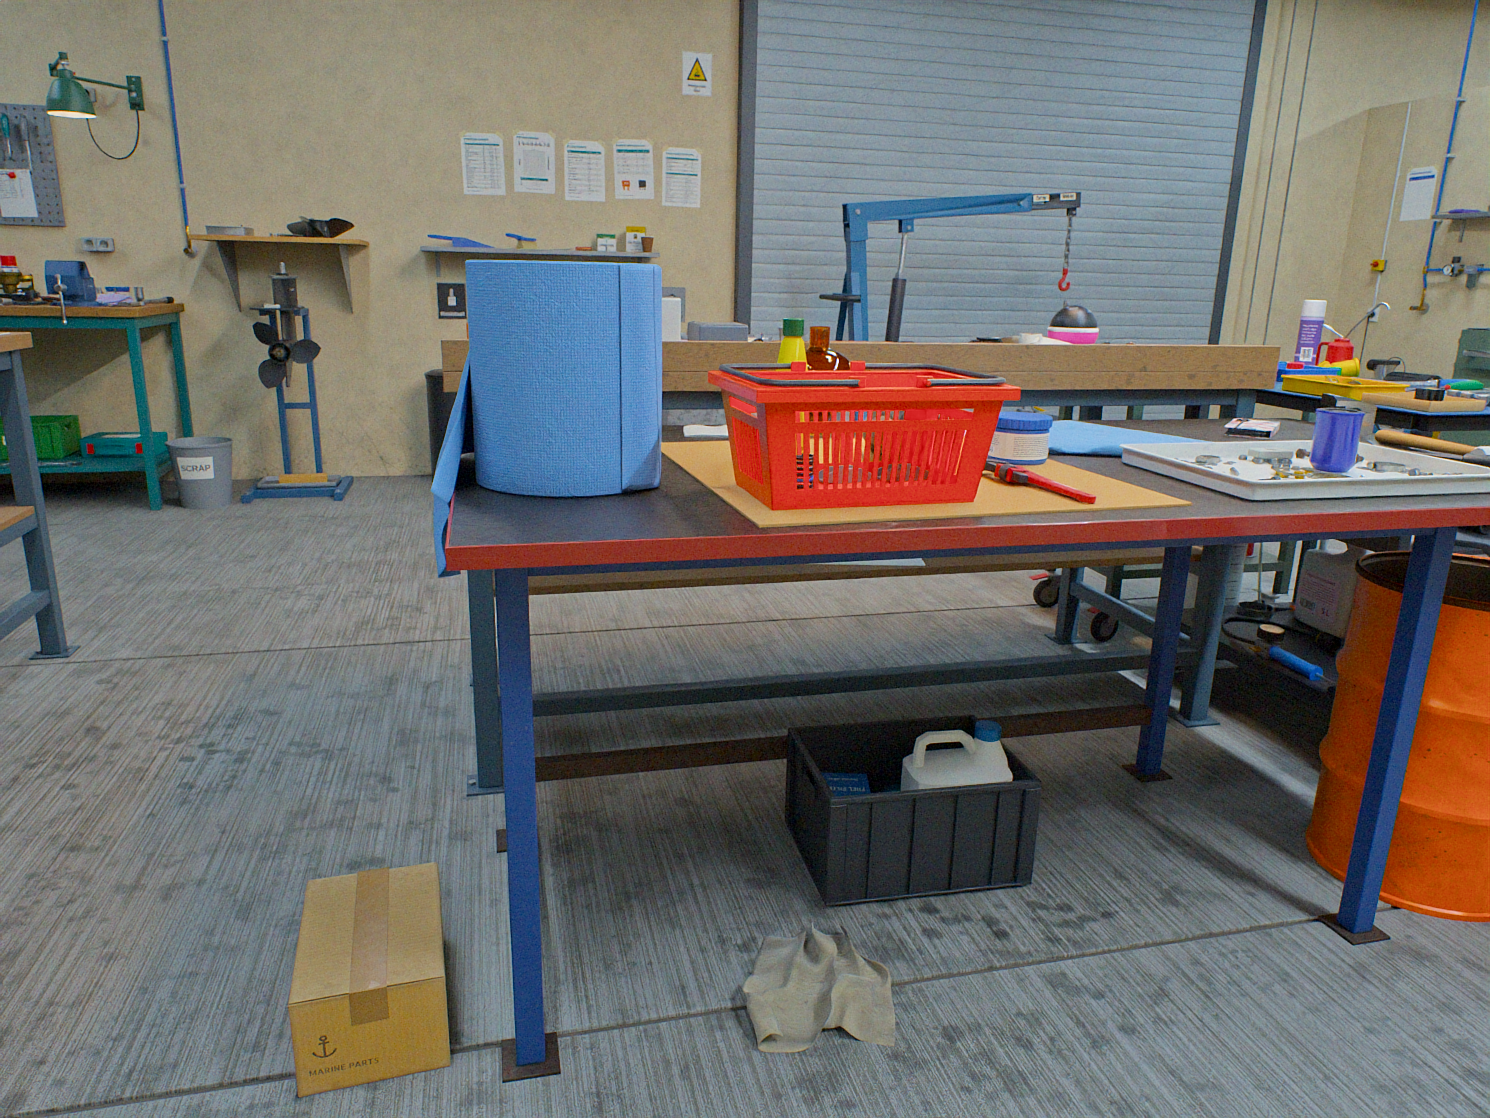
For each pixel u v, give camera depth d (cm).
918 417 150.4
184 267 506.1
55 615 288.4
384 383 542.9
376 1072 140.9
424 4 501.4
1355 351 658.8
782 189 558.2
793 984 161.5
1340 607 277.4
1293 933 178.7
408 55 505.5
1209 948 174.1
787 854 199.5
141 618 323.6
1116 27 579.5
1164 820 215.6
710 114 547.0
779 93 544.6
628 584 222.7
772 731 253.5
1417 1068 148.3
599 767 200.8
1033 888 190.2
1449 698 176.0
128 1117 134.5
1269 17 609.1
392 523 452.1
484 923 176.3
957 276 595.5
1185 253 627.1
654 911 180.7
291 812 210.6
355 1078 140.1
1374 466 167.4
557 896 184.4
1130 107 594.5
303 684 275.4
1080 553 255.0
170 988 158.6
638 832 206.2
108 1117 134.4
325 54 496.8
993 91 572.1
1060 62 577.0
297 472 544.1
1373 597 185.9
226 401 526.7
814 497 129.2
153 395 517.8
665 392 208.6
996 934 176.5
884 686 239.3
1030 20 566.7
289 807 212.6
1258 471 163.9
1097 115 590.5
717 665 295.8
